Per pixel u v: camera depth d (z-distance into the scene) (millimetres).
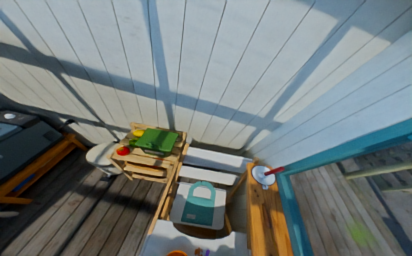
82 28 482
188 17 412
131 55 543
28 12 462
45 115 1079
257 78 551
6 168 883
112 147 1185
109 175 1337
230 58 499
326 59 457
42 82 753
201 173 888
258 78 551
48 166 1212
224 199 927
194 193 919
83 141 1463
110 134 1213
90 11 435
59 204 1132
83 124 1120
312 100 604
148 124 975
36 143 1004
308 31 400
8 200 949
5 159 862
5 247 914
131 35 479
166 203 1034
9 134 839
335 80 513
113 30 473
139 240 1060
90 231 1047
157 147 726
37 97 883
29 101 937
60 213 1092
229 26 417
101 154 1116
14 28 516
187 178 1498
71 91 784
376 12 348
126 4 406
